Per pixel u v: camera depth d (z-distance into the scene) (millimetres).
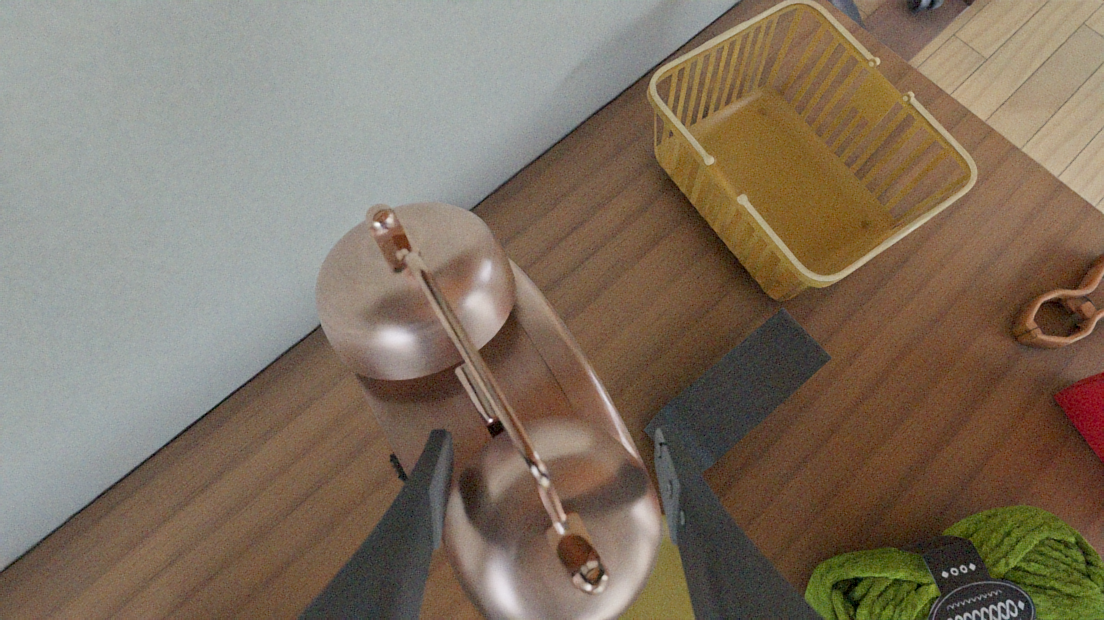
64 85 217
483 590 147
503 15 355
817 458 439
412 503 131
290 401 433
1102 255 492
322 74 293
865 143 526
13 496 351
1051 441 452
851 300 479
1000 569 366
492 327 170
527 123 459
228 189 303
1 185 226
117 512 405
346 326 162
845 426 448
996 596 359
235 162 294
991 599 359
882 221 495
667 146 506
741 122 523
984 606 357
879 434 447
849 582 372
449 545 156
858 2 1574
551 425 160
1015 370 468
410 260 140
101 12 209
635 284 474
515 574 145
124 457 400
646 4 459
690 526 127
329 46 285
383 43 306
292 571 399
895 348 469
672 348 460
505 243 480
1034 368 469
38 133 222
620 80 517
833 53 555
